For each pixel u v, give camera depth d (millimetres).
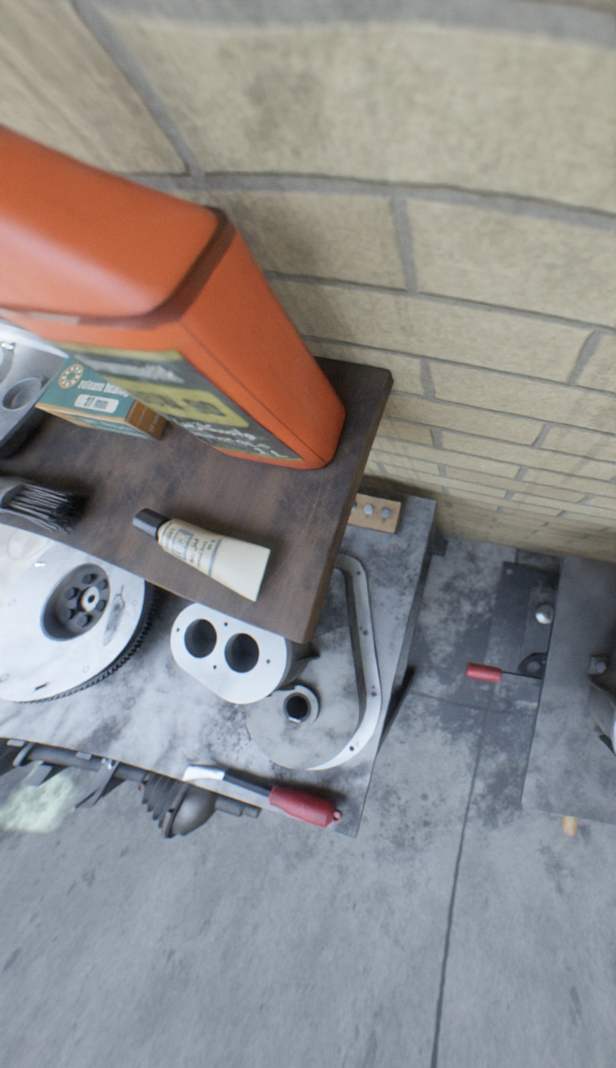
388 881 881
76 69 118
